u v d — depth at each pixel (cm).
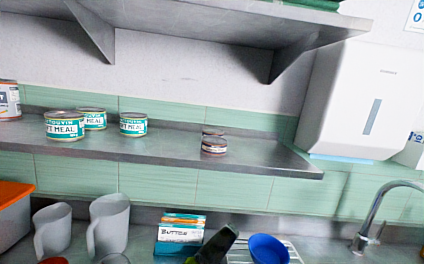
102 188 71.4
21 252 57.0
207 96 63.6
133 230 70.4
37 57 58.2
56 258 50.4
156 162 40.8
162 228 60.9
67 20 55.1
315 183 74.6
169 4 34.4
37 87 60.6
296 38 44.8
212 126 65.9
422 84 52.3
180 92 62.8
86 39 57.4
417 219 81.5
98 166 68.9
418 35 60.9
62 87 60.7
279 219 75.7
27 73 59.4
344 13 58.3
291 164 45.9
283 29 39.8
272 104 65.2
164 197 73.6
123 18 46.3
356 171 73.8
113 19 48.2
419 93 53.0
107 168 69.3
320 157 62.8
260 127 67.3
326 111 53.6
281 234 77.9
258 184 73.6
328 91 52.9
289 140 69.1
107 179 70.5
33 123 52.3
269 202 76.1
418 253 77.0
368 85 51.8
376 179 75.2
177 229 61.2
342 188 75.7
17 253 56.5
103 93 61.7
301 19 34.3
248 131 66.9
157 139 52.0
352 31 36.2
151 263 58.7
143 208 71.8
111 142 45.3
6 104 51.0
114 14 44.1
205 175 71.6
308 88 62.6
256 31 43.4
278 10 33.7
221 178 72.3
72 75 60.0
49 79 60.1
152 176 70.9
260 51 60.3
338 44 51.0
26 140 40.1
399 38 60.9
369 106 53.4
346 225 77.9
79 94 61.7
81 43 57.6
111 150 40.6
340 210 78.6
